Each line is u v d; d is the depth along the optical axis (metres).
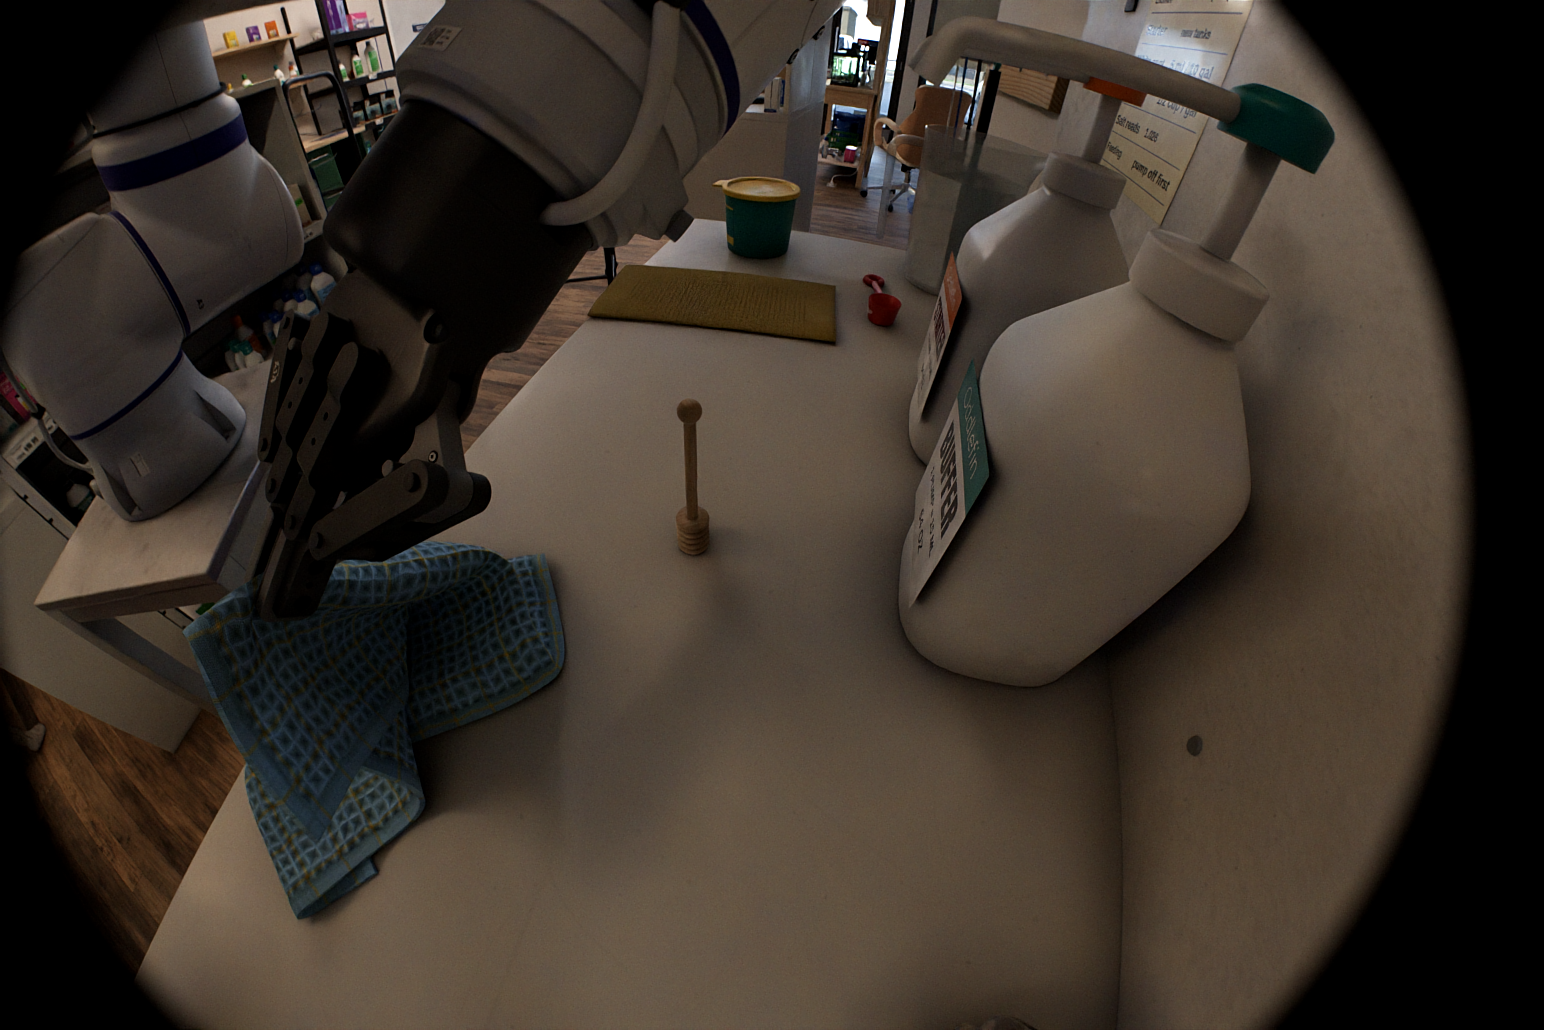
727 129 0.145
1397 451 0.096
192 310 0.354
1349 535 0.114
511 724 0.237
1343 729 0.099
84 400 0.273
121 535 0.348
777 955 0.174
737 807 0.216
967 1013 0.153
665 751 0.233
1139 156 0.281
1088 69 0.096
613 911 0.184
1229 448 0.128
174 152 0.259
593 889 0.190
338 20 2.005
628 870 0.196
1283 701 0.129
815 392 0.419
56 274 0.213
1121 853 0.190
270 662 0.143
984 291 0.256
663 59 0.097
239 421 0.445
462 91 0.093
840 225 3.213
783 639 0.274
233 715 0.114
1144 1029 0.123
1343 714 0.101
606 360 0.445
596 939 0.176
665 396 0.411
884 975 0.167
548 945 0.172
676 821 0.211
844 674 0.261
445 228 0.106
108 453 0.313
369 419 0.124
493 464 0.357
